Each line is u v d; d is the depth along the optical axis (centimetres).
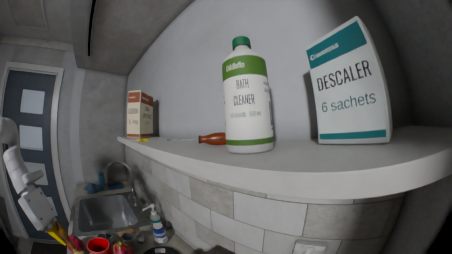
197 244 42.9
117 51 91.9
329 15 21.8
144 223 57.8
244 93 18.7
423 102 6.1
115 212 77.6
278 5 30.4
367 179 5.1
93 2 39.7
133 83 117.3
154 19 68.2
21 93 45.9
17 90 40.3
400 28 8.2
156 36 84.8
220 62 42.9
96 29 60.5
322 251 14.7
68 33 79.1
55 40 76.2
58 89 87.6
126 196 85.9
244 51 20.1
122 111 134.9
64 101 94.3
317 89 17.6
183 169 17.8
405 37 7.7
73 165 82.0
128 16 60.2
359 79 11.2
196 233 43.8
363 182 5.3
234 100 19.3
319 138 17.1
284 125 28.6
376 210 11.0
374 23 14.6
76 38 59.5
